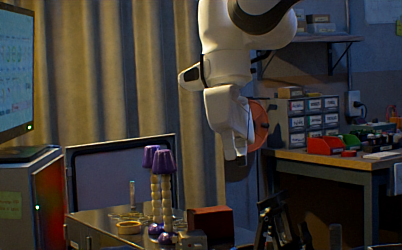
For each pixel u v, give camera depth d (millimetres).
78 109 2544
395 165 2566
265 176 3100
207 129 2818
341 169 2674
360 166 2559
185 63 2740
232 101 1254
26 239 1724
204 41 1313
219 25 1292
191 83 1308
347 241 3376
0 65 1800
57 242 2130
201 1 1326
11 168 1711
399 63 3501
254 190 3073
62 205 2119
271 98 3088
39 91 2427
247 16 1193
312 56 3203
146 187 2295
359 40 3053
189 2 2712
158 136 2297
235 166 3015
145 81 2670
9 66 1889
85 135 2540
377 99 3431
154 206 1395
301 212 3216
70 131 2556
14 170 1710
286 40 1299
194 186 2778
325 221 3295
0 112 1810
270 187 3056
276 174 3048
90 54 2510
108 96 2587
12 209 1719
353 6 3321
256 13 1187
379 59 3426
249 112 1319
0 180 1714
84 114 2533
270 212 1137
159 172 1296
